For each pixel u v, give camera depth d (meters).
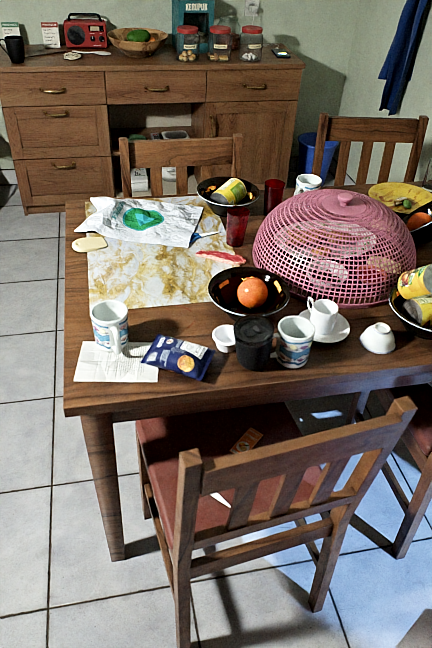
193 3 2.770
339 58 3.330
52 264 2.780
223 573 1.600
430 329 1.221
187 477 0.843
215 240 1.601
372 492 1.832
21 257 2.817
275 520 1.096
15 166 2.926
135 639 1.455
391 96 2.832
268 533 1.703
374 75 3.060
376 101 3.067
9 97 2.698
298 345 1.150
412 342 1.289
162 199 1.782
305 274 1.488
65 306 1.337
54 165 2.935
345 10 3.157
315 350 1.253
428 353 1.262
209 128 3.004
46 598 1.525
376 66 3.029
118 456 1.900
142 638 1.457
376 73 3.037
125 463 1.879
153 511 1.525
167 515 1.234
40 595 1.531
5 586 1.545
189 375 1.141
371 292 1.358
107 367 1.181
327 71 3.367
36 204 3.090
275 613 1.521
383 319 1.351
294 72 2.898
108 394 1.122
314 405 2.120
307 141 3.548
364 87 3.187
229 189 1.681
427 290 1.246
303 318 1.194
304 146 3.388
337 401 2.141
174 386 1.148
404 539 1.588
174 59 2.821
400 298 1.347
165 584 1.569
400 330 1.321
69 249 1.533
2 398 2.080
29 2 2.824
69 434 1.963
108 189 3.118
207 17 3.037
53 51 2.840
